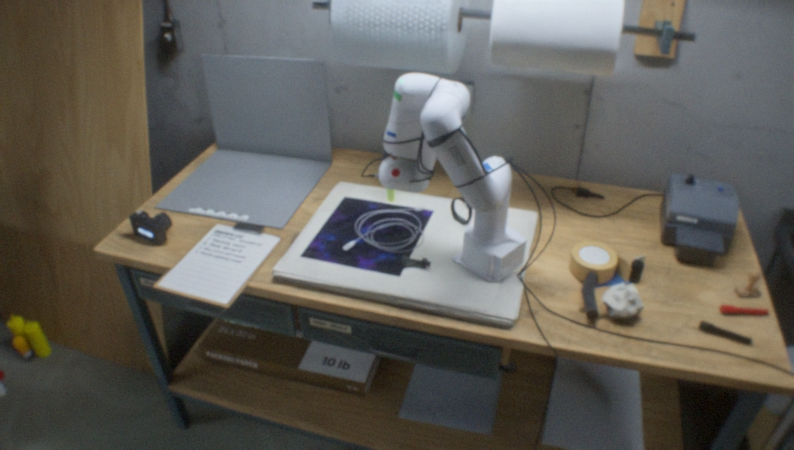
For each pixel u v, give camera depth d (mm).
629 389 1829
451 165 1197
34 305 2413
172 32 1947
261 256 1540
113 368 2332
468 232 1436
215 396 1900
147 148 1948
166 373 1912
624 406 1774
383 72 1848
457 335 1325
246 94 1900
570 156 1808
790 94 1483
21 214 2255
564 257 1514
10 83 2054
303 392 1914
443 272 1430
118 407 2163
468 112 1783
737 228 1599
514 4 1343
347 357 1942
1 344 2438
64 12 1876
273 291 1435
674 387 1866
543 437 1725
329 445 2029
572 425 1727
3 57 2026
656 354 1219
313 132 1908
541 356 2017
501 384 1920
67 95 1984
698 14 1456
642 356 1216
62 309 2357
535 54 1377
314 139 1923
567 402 1801
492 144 1871
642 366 1210
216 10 1901
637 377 1869
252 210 1724
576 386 1853
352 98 1935
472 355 1363
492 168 1276
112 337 2308
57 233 2219
